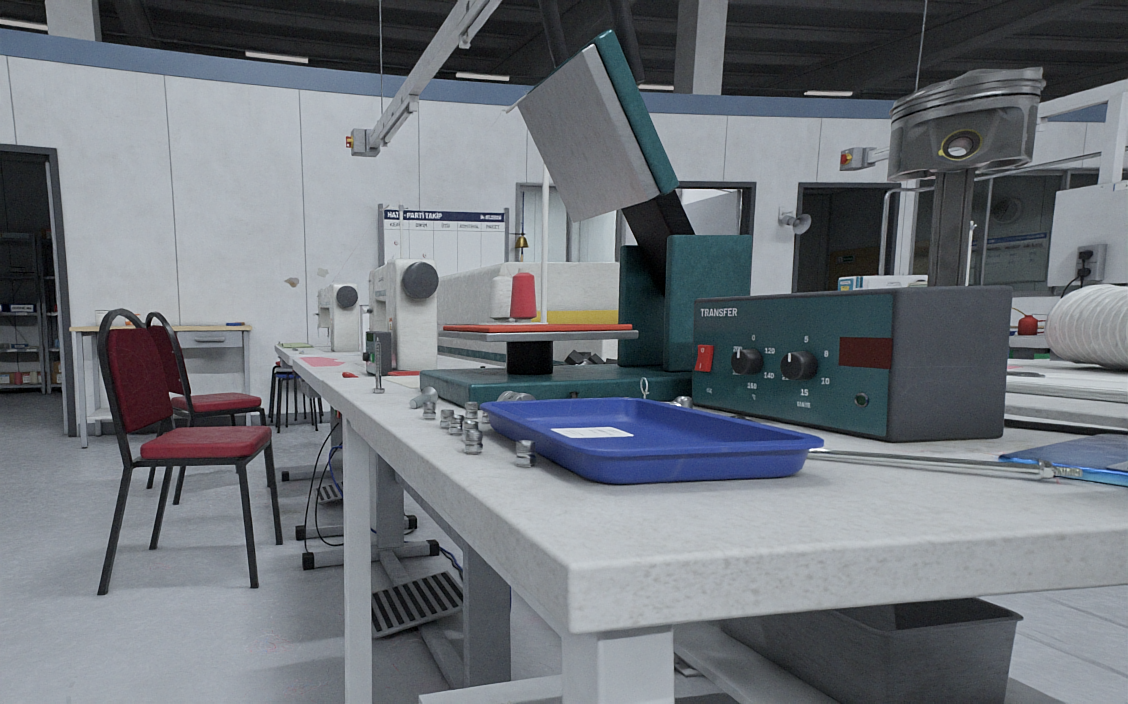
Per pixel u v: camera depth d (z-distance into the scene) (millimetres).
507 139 6009
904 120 645
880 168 6996
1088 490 414
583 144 841
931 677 1158
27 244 8553
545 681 1248
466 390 741
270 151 5510
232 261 5497
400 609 1957
